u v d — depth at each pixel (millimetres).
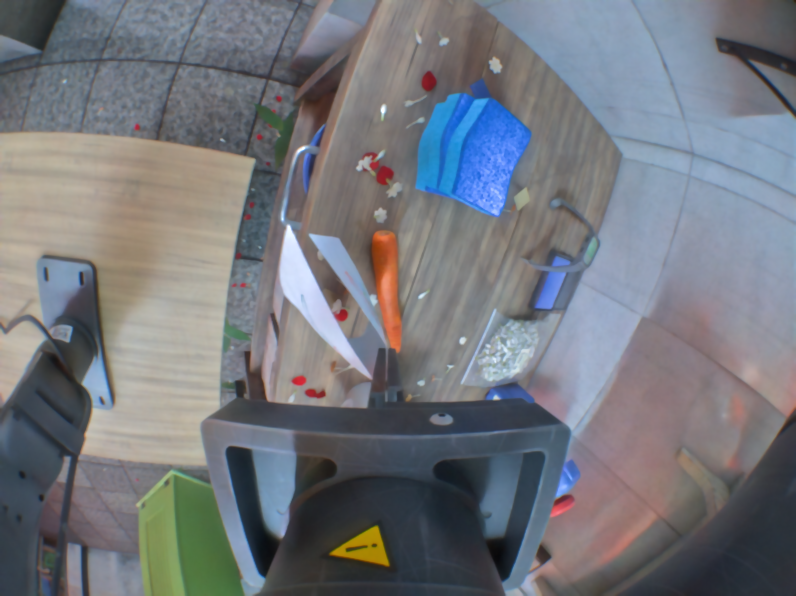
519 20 277
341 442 67
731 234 290
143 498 1123
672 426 364
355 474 67
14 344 155
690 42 126
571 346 588
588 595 369
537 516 68
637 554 326
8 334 147
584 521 464
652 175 428
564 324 609
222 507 67
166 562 773
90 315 202
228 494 67
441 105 270
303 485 72
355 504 56
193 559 820
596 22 204
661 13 120
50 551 688
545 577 486
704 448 294
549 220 444
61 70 334
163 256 231
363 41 223
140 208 203
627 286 487
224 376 1103
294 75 752
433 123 277
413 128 283
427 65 255
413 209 327
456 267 394
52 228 157
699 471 268
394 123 273
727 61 102
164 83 576
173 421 304
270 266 873
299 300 226
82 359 185
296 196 817
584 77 345
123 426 269
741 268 275
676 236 394
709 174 316
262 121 783
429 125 282
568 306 598
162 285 241
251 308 1043
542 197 413
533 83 315
